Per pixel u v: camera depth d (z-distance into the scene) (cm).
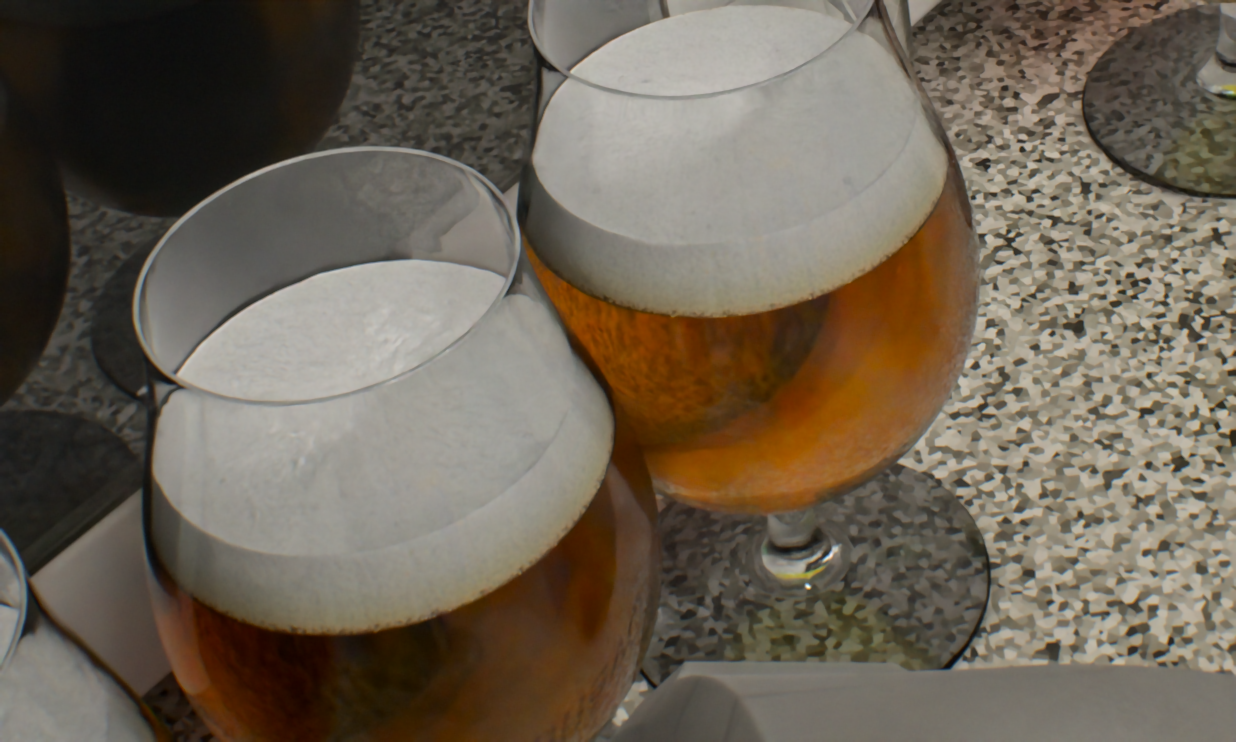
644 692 59.0
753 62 54.2
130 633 57.6
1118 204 69.5
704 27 55.4
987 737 18.6
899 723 18.6
